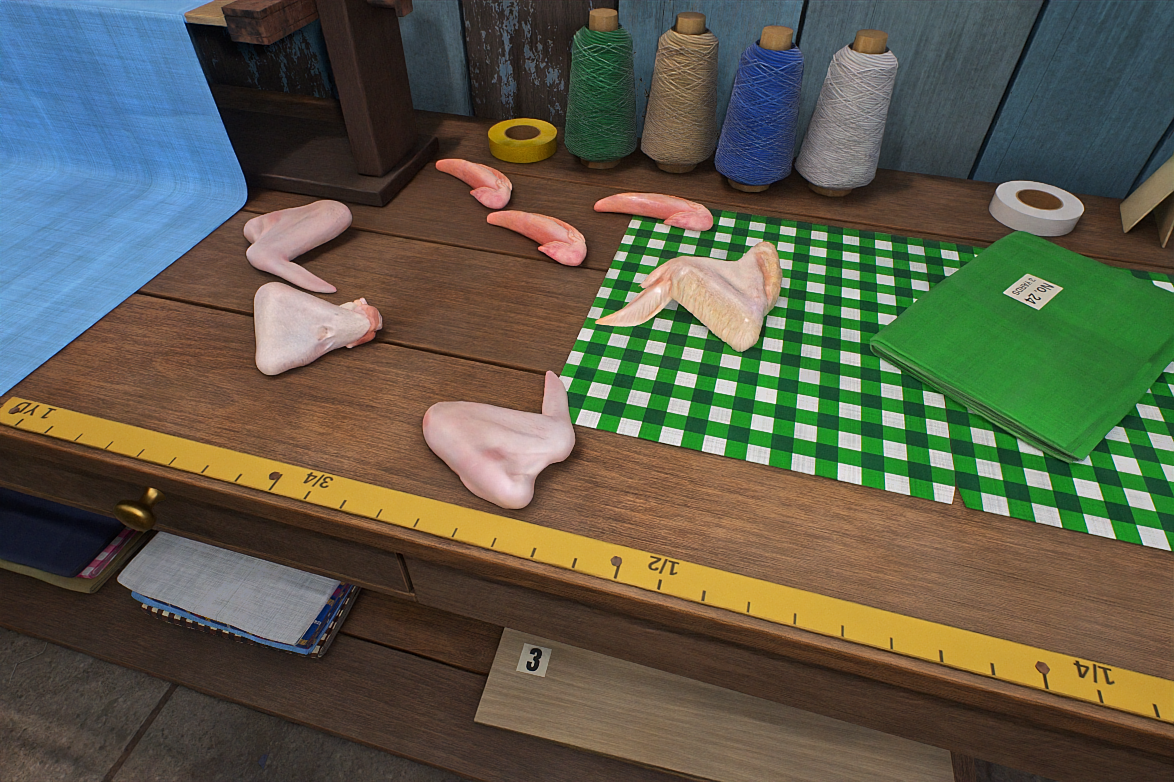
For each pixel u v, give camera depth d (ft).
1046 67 2.207
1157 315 1.788
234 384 1.659
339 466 1.478
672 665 1.587
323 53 2.871
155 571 3.112
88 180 2.377
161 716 3.612
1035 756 1.413
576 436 1.545
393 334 1.799
